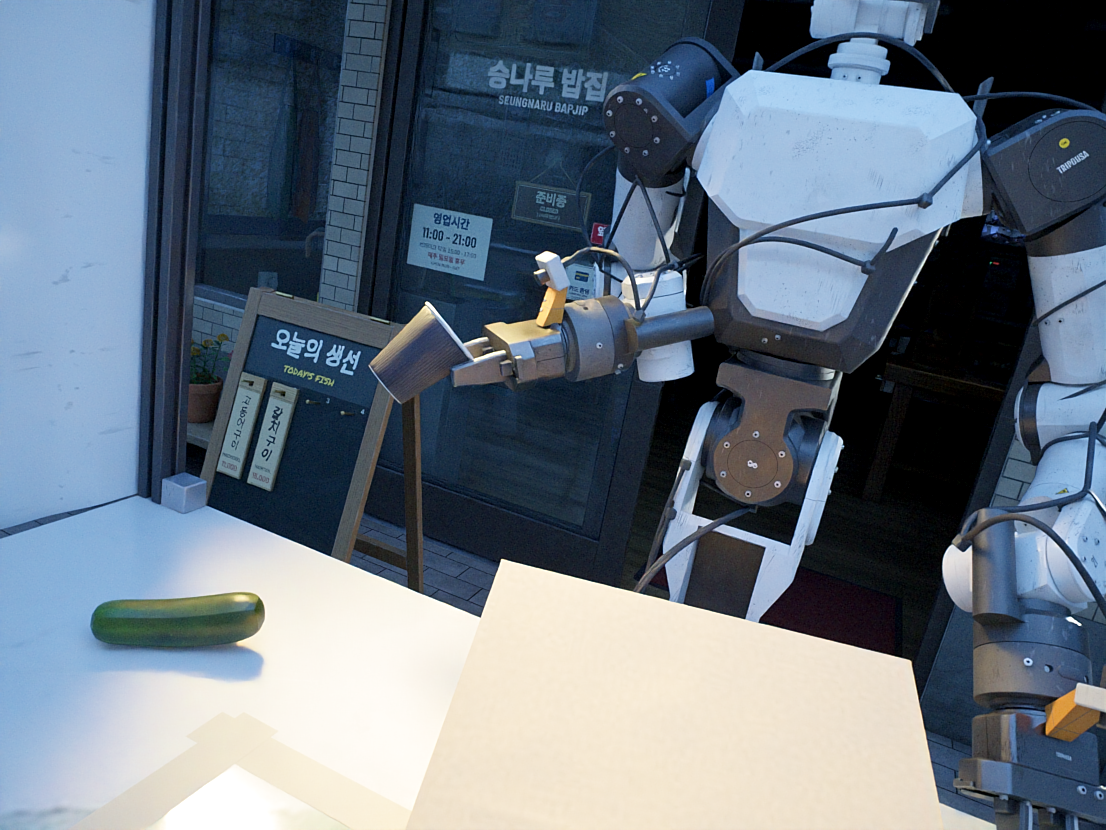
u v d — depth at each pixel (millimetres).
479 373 828
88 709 632
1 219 781
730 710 545
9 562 811
